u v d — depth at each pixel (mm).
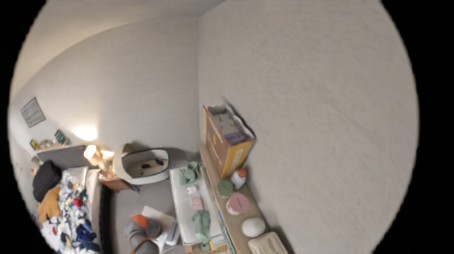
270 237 270
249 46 360
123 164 1503
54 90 579
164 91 1231
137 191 1763
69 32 216
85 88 823
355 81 102
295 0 143
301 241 198
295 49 206
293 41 202
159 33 844
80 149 1100
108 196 1376
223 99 682
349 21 66
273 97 314
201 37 884
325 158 179
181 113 1495
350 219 84
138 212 1468
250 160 495
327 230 130
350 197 105
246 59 396
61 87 632
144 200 1661
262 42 298
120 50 796
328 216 143
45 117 608
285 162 300
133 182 1376
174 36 908
